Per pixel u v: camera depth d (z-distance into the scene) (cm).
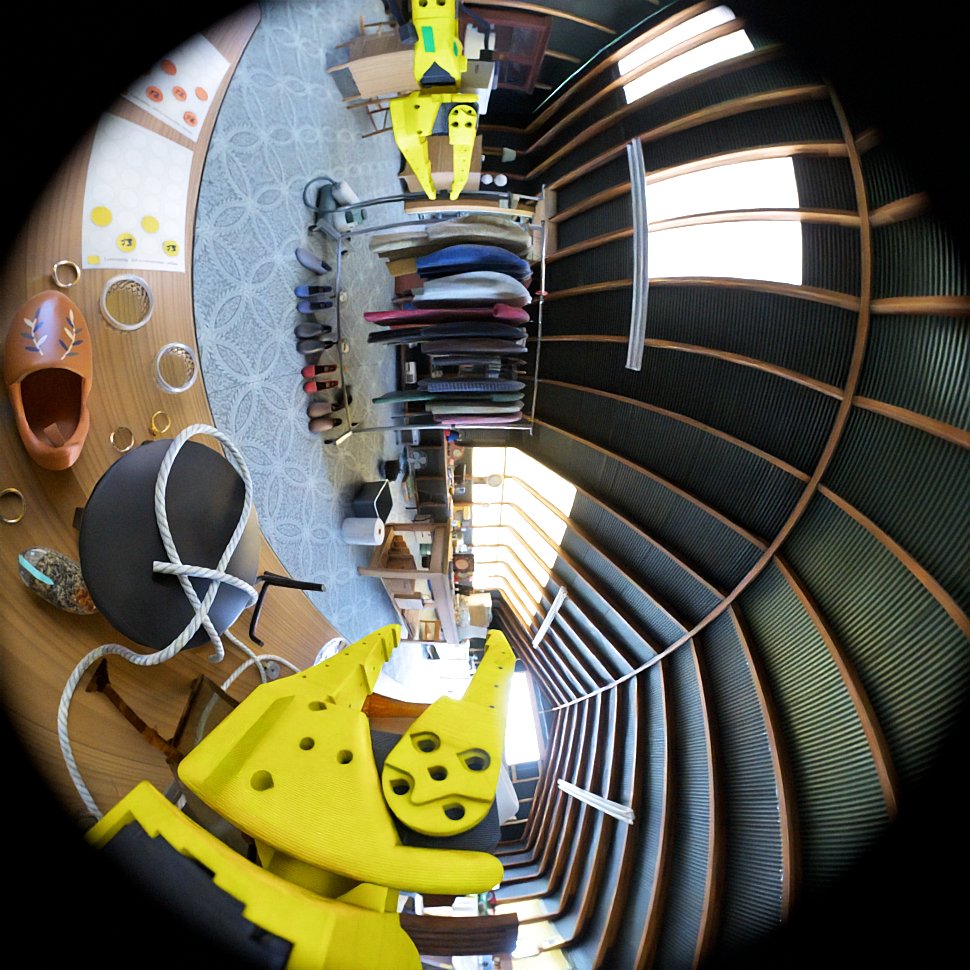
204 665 7.5
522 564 464.2
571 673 340.8
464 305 120.7
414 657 312.7
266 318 59.6
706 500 136.1
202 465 8.2
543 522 380.8
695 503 138.7
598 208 114.8
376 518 167.8
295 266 62.9
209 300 27.4
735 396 96.2
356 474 185.9
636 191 63.6
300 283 72.5
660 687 150.3
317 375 114.5
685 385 133.9
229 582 8.9
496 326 106.3
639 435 191.9
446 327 105.1
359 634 156.6
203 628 6.2
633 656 218.2
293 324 79.7
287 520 94.4
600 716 221.0
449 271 89.6
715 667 94.6
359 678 5.4
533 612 472.8
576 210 131.1
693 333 110.0
